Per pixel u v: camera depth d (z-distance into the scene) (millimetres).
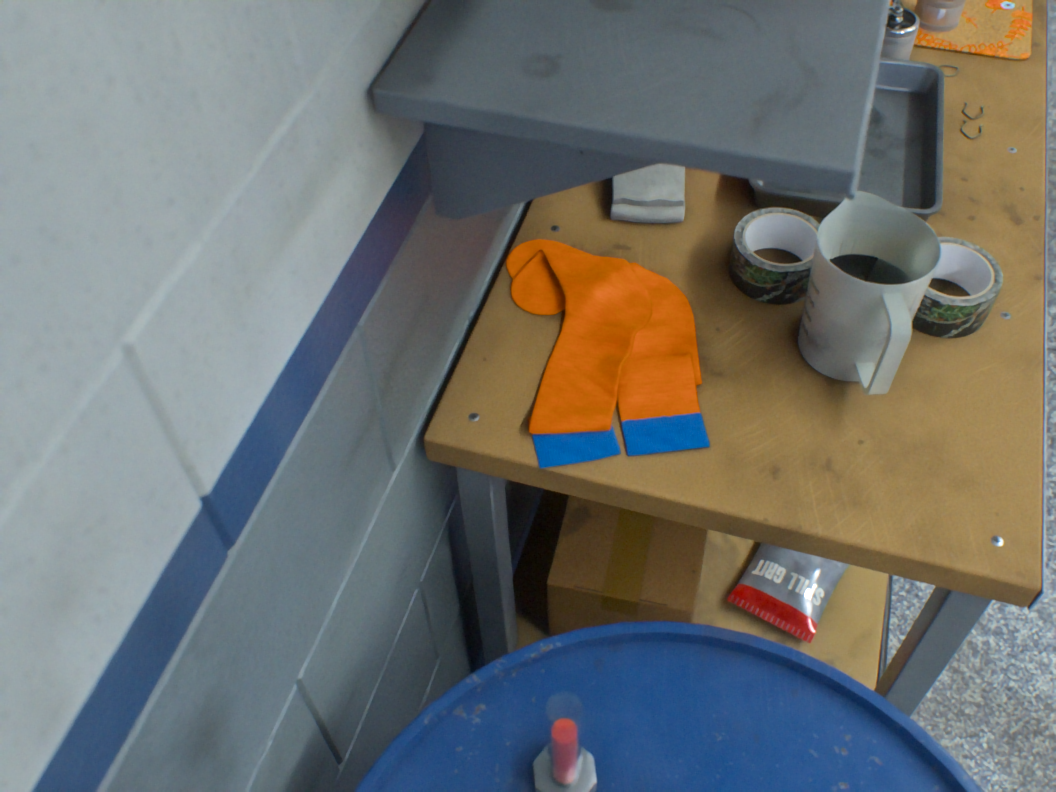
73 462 515
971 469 991
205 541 665
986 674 1772
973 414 1032
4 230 435
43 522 503
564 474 1006
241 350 656
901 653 1154
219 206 593
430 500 1148
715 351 1094
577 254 1173
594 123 702
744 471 998
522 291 1154
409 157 860
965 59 1405
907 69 1341
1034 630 1819
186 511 633
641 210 1210
